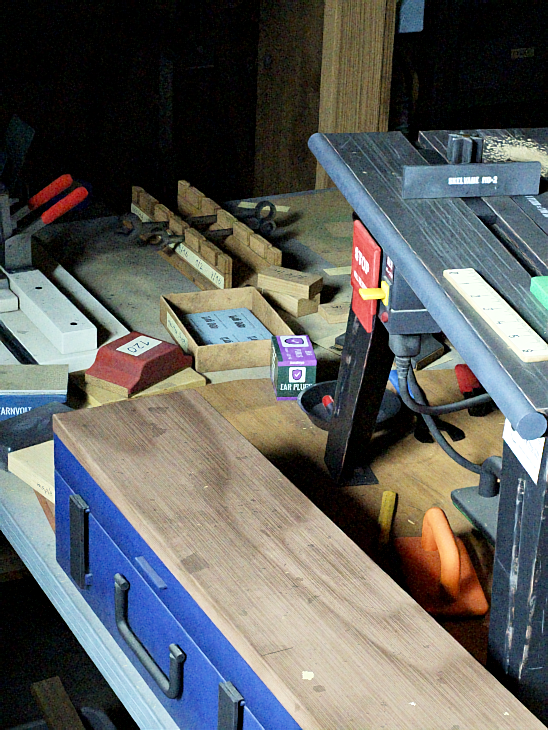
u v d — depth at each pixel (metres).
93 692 3.012
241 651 1.272
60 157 3.902
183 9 5.519
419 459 1.833
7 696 2.991
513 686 1.286
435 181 1.515
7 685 3.021
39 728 2.597
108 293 2.266
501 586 1.312
